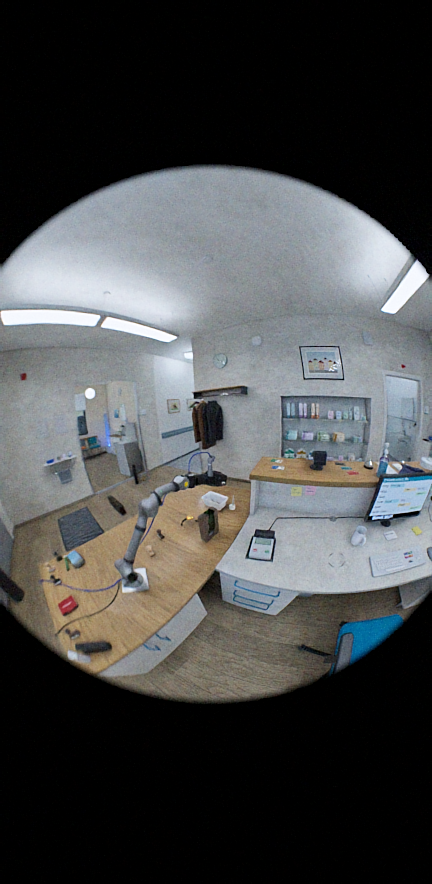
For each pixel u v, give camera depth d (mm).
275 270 863
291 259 631
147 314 1675
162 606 321
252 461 2721
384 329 869
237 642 304
